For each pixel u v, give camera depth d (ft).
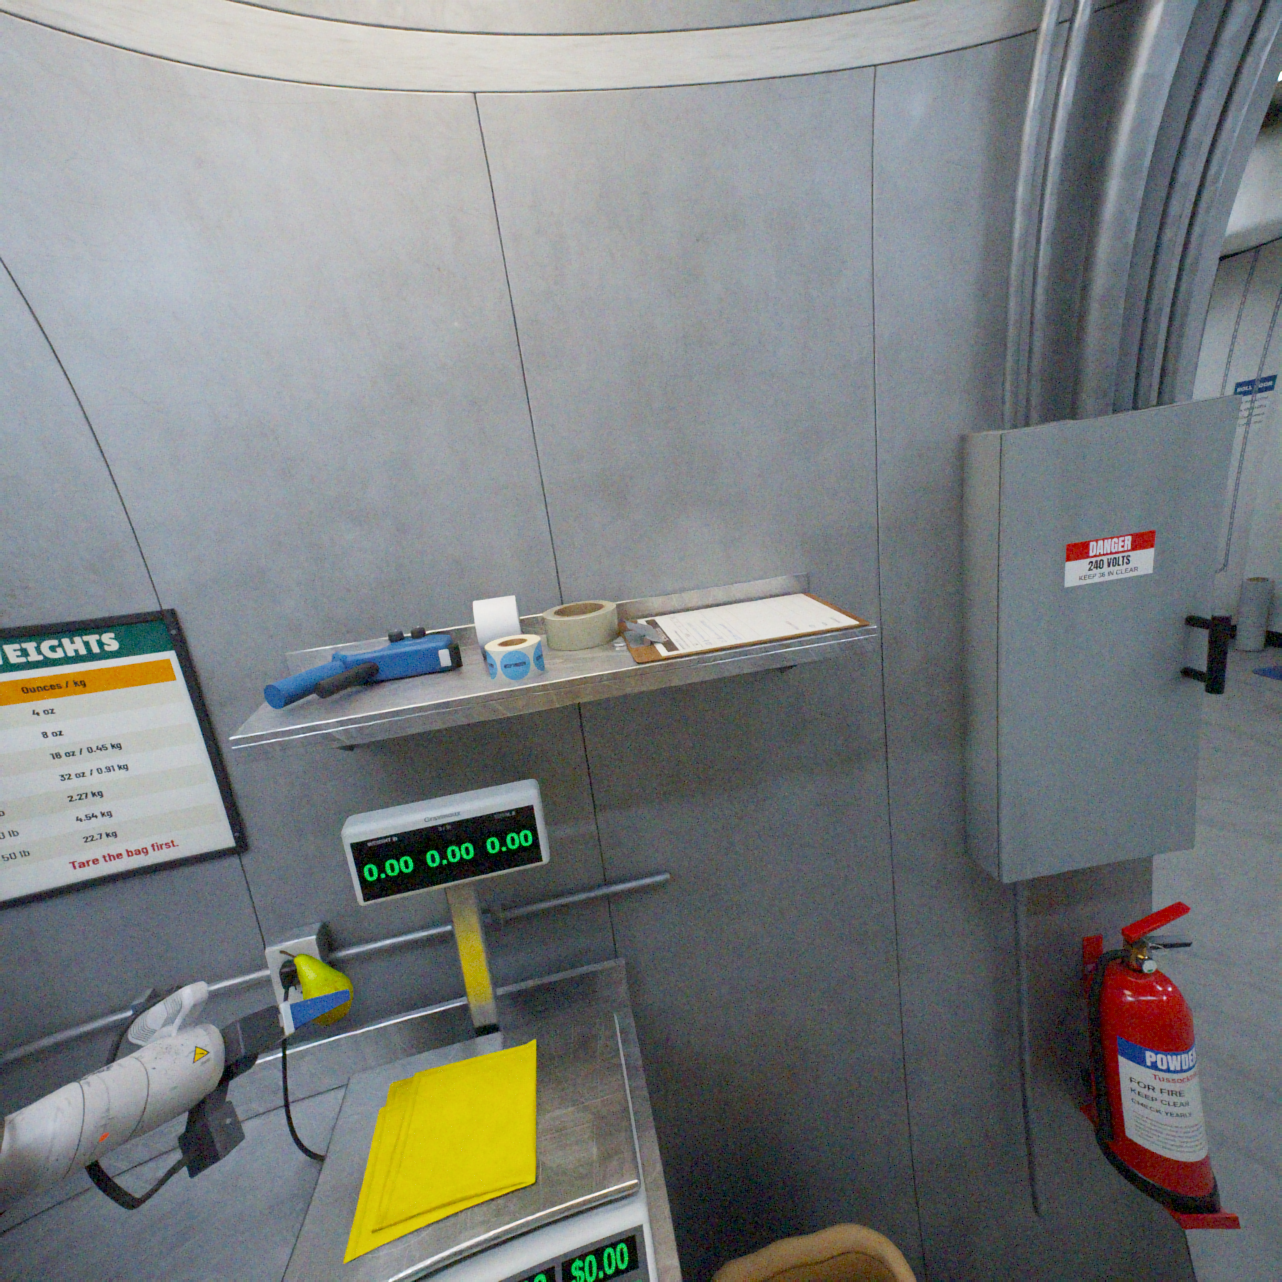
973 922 4.909
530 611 3.833
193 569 3.491
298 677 3.180
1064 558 3.952
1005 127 3.698
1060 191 3.823
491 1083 3.373
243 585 3.546
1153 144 3.622
